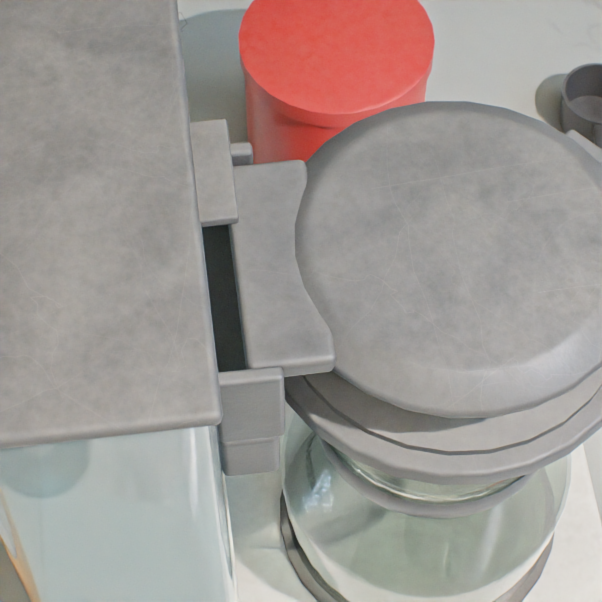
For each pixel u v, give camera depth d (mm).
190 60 949
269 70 802
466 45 956
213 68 946
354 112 789
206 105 931
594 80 921
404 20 820
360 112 789
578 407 554
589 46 957
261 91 801
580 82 920
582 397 556
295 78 799
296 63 804
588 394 556
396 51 809
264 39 813
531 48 956
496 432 549
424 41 813
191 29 963
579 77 916
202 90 937
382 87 796
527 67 947
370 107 790
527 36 961
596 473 805
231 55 951
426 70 804
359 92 794
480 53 953
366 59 806
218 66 947
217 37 959
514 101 933
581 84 922
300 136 815
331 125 797
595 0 978
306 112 791
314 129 805
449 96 935
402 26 818
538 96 935
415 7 825
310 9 824
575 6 975
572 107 893
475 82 941
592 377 560
